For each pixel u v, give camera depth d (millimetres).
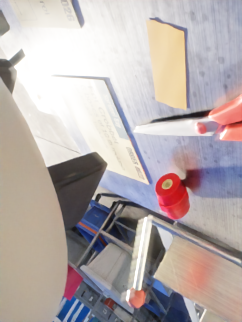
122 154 366
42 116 2805
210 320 353
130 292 491
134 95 267
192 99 227
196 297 372
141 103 269
